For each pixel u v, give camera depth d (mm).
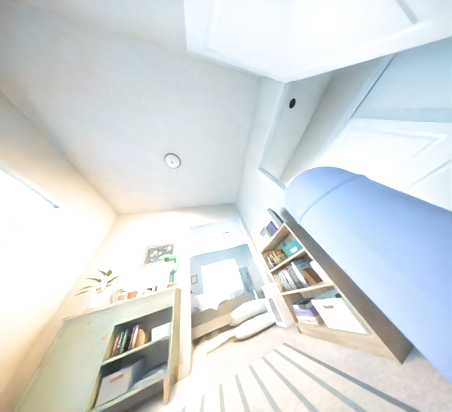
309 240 884
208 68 1271
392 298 348
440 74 951
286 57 688
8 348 871
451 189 955
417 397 329
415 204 363
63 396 701
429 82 1003
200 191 2589
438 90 969
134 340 944
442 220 313
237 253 5746
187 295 1453
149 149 1687
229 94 1498
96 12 749
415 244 317
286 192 788
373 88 1330
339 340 656
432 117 1011
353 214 440
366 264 398
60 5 728
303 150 2309
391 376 406
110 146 1515
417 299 301
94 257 1646
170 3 611
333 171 575
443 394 313
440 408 293
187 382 892
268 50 653
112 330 944
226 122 1735
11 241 973
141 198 2254
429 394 325
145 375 860
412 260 313
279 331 1165
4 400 796
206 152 1985
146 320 1215
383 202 399
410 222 339
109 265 1596
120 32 933
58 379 742
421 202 367
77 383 742
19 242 998
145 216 2402
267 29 507
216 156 2095
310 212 596
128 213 2400
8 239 982
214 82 1371
